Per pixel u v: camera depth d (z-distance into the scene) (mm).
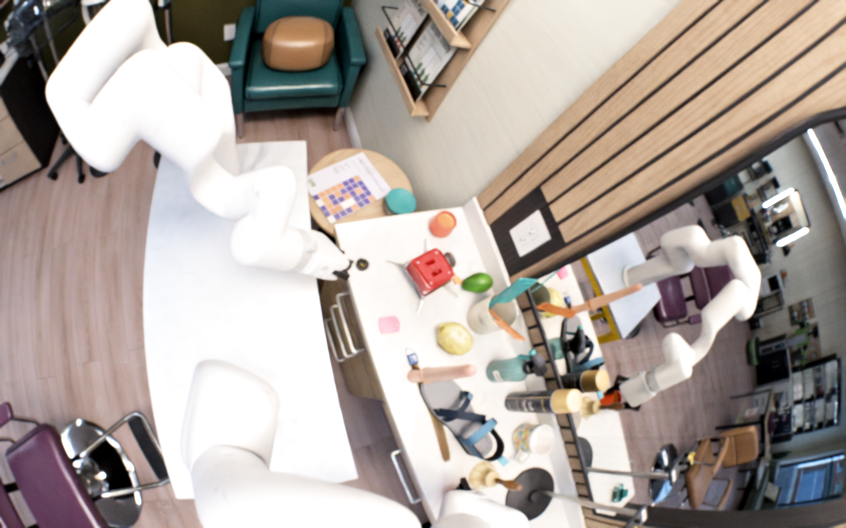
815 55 119
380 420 1425
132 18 156
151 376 487
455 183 1045
